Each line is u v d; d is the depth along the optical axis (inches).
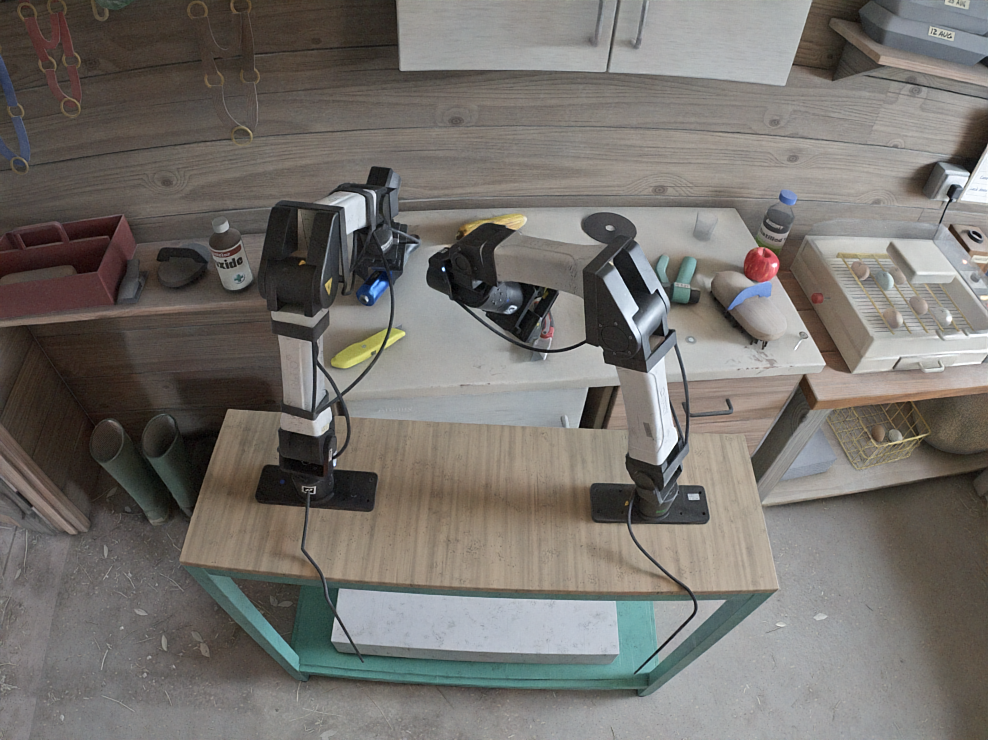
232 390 72.19
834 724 59.06
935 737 57.15
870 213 61.41
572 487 40.43
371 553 36.68
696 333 47.40
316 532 37.32
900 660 63.61
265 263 30.07
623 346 29.82
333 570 35.80
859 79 48.75
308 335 31.20
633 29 36.65
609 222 56.00
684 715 60.31
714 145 53.64
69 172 47.01
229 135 47.44
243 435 41.59
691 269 51.03
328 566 35.94
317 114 47.31
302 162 50.56
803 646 65.27
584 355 45.28
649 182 56.27
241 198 52.35
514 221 53.25
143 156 47.43
